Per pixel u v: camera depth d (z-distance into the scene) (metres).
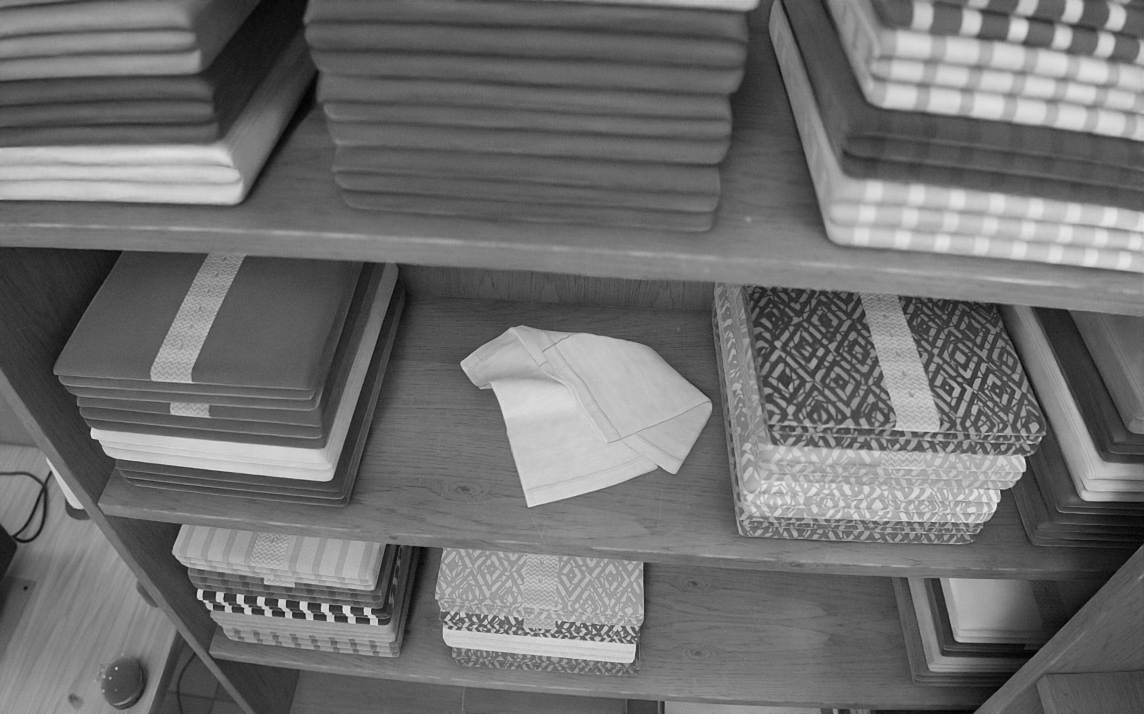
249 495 0.730
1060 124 0.405
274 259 0.703
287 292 0.675
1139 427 0.578
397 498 0.745
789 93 0.576
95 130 0.444
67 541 1.134
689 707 1.129
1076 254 0.463
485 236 0.472
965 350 0.648
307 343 0.635
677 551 0.715
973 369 0.634
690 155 0.441
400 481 0.758
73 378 0.620
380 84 0.421
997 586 0.872
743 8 0.378
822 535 0.717
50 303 0.644
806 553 0.717
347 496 0.728
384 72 0.413
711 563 0.722
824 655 1.000
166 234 0.476
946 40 0.380
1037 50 0.379
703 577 1.072
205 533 0.842
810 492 0.661
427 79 0.421
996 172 0.434
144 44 0.402
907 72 0.394
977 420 0.598
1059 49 0.373
